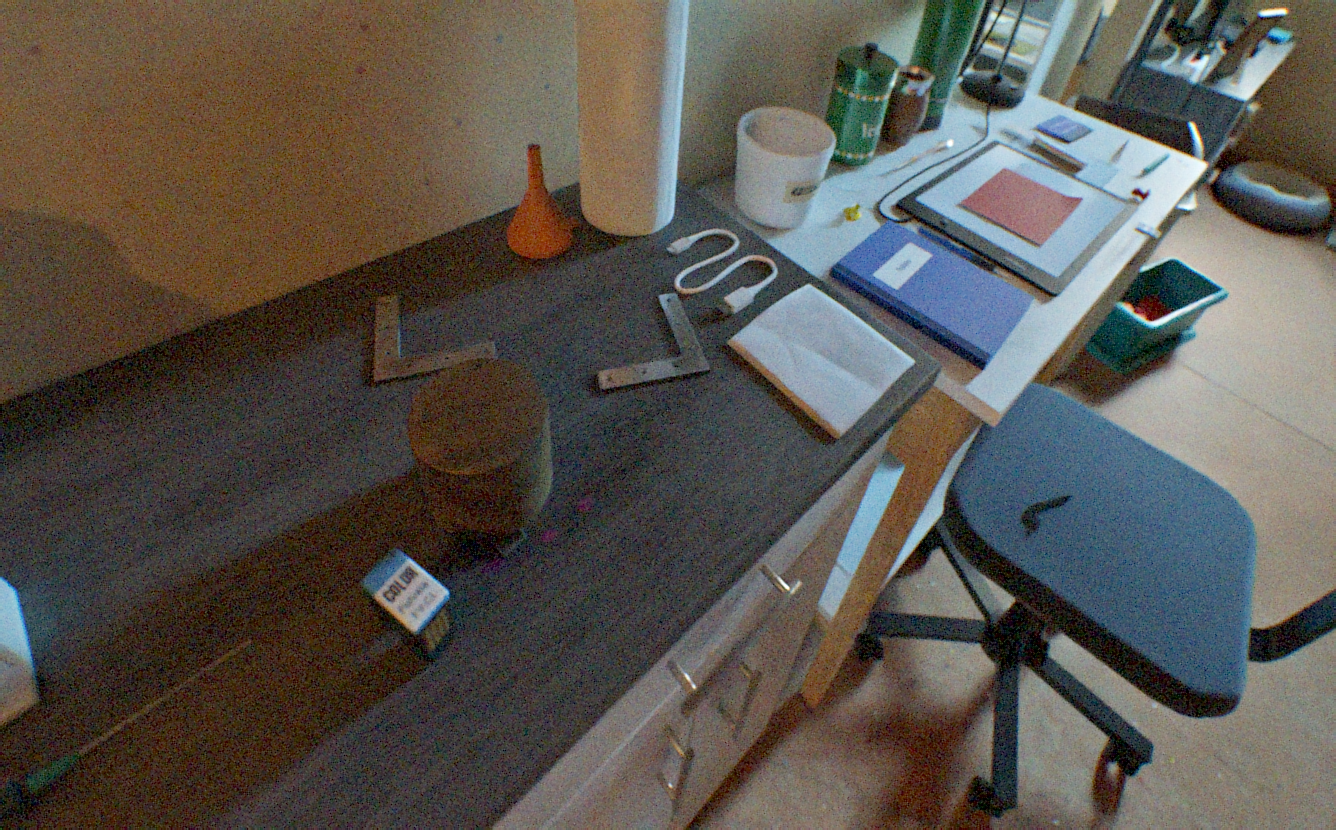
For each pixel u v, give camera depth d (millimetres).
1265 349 2091
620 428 461
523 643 348
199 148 443
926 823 1072
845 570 1085
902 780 1114
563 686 334
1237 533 936
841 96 899
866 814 1074
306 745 306
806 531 543
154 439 420
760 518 417
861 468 577
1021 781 1129
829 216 842
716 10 734
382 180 549
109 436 419
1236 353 2062
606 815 535
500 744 313
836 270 735
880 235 795
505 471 352
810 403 490
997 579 880
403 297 542
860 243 778
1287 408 1894
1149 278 2110
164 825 280
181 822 281
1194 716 778
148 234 447
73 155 398
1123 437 1049
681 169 830
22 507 379
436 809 292
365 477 413
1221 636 818
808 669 1235
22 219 396
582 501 414
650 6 504
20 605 339
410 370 479
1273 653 850
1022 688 1244
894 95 968
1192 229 2630
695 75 762
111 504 385
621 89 542
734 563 393
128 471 402
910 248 780
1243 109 2215
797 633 801
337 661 333
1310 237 2669
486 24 547
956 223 845
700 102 792
